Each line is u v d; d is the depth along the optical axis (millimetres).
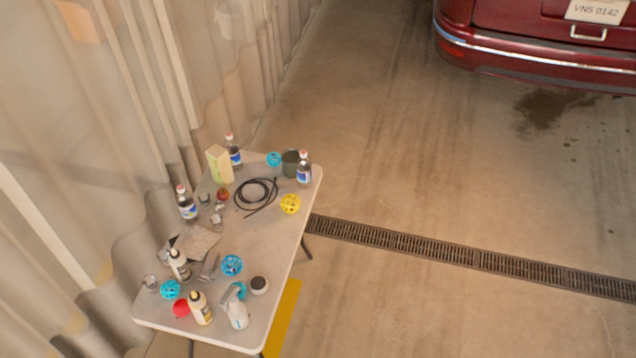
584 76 3207
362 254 2921
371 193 3215
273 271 2021
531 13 3015
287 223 2173
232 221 2183
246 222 2179
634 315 2658
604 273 2823
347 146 3488
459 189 3228
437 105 3754
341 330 2623
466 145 3482
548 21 3019
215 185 2317
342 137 3546
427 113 3698
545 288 2766
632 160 3374
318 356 2535
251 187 2307
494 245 2951
